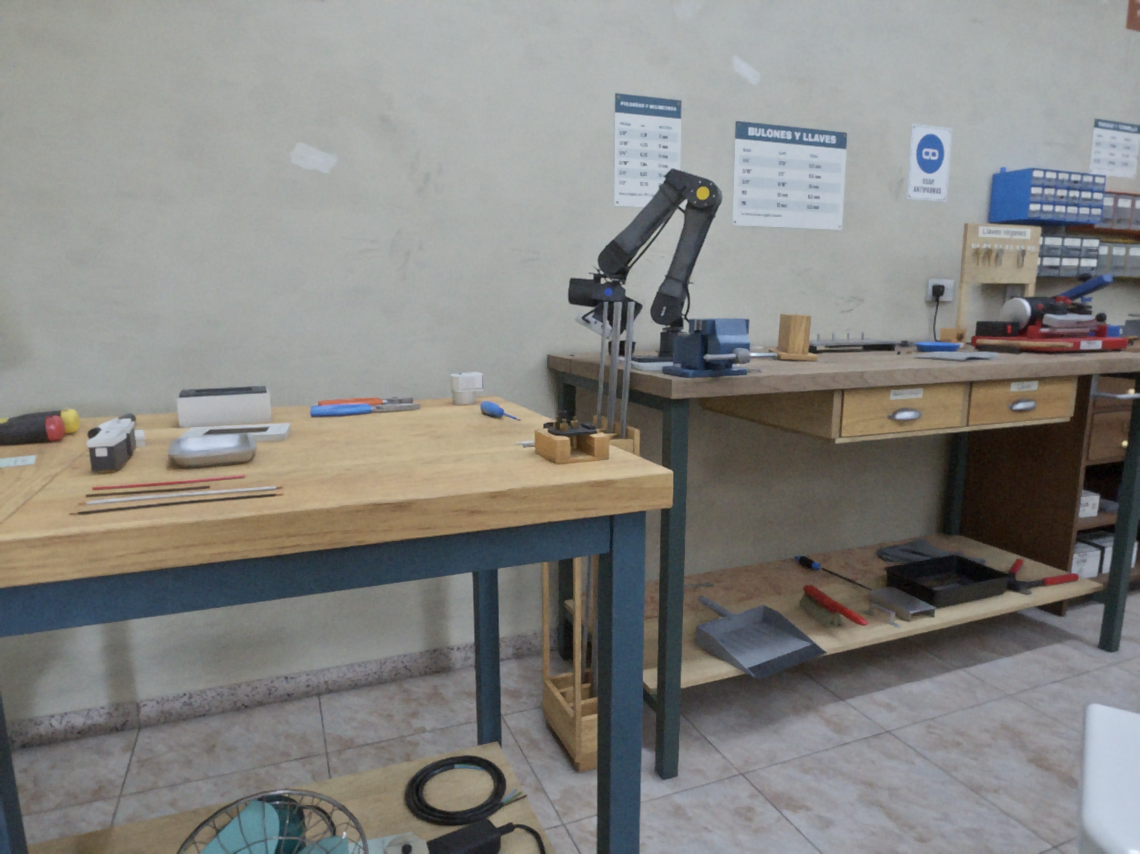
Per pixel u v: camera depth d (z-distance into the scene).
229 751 1.740
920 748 1.743
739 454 2.378
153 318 1.700
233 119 1.692
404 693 2.001
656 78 2.059
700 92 2.116
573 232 2.045
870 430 1.696
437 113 1.858
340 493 0.683
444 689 2.022
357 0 1.746
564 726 1.703
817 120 2.278
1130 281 2.960
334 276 1.832
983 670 2.106
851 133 2.333
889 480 2.642
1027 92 2.583
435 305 1.937
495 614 1.370
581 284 1.715
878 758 1.707
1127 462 2.118
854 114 2.325
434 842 1.082
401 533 0.671
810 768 1.674
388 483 0.719
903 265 2.501
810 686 2.029
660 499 0.768
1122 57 2.733
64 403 1.662
